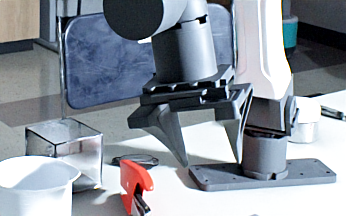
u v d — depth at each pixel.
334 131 1.364
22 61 4.488
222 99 0.738
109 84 2.000
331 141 1.319
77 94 1.943
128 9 0.698
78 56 1.939
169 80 0.765
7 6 4.507
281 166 1.147
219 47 2.132
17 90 3.988
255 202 1.096
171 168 1.201
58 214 0.893
